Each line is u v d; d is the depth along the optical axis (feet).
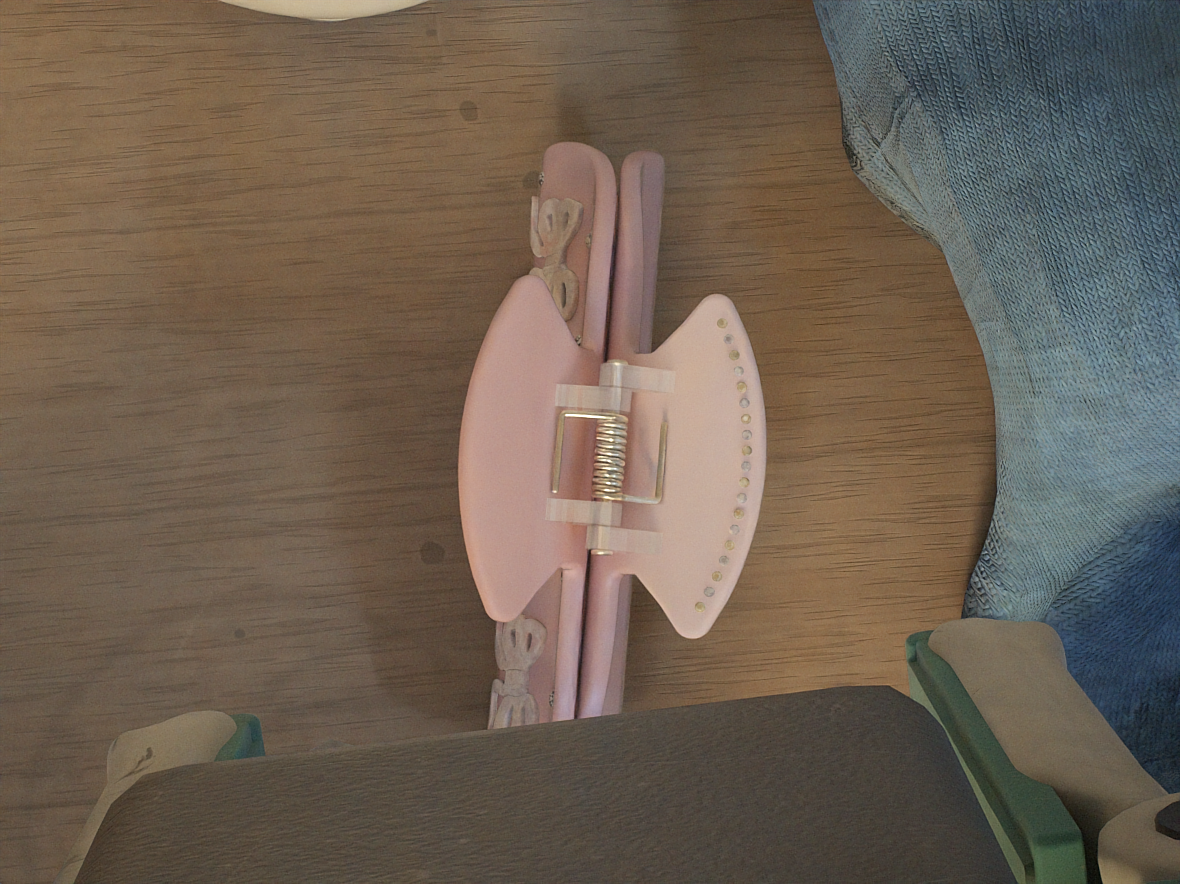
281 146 1.415
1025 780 0.698
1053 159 1.293
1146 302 1.261
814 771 0.319
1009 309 1.310
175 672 1.385
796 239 1.446
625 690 1.414
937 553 1.441
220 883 0.306
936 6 1.354
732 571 1.265
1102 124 1.285
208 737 0.813
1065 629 1.401
